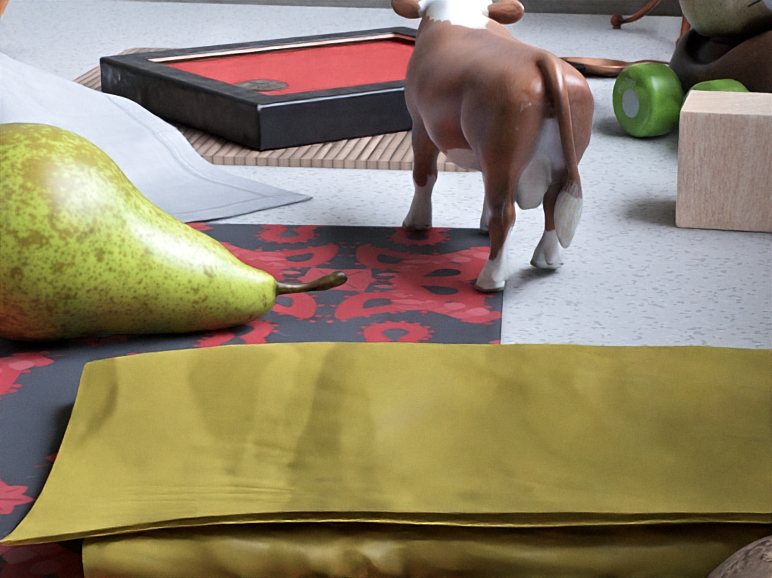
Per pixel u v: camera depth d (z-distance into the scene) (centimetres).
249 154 73.8
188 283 50.8
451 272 58.4
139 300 50.4
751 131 62.8
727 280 58.0
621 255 60.8
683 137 63.3
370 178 71.4
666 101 77.1
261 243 61.7
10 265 48.6
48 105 70.5
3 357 50.4
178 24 109.5
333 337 52.0
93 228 49.1
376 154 73.8
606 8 161.5
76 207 49.0
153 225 50.8
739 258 60.4
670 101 77.2
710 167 63.4
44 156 49.3
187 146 72.3
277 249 61.0
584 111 54.4
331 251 60.7
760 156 62.9
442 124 57.4
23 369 49.4
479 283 56.0
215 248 51.7
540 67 54.0
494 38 57.6
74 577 37.2
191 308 51.1
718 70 76.2
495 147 54.5
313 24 109.5
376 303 55.2
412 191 69.4
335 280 53.2
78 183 49.3
